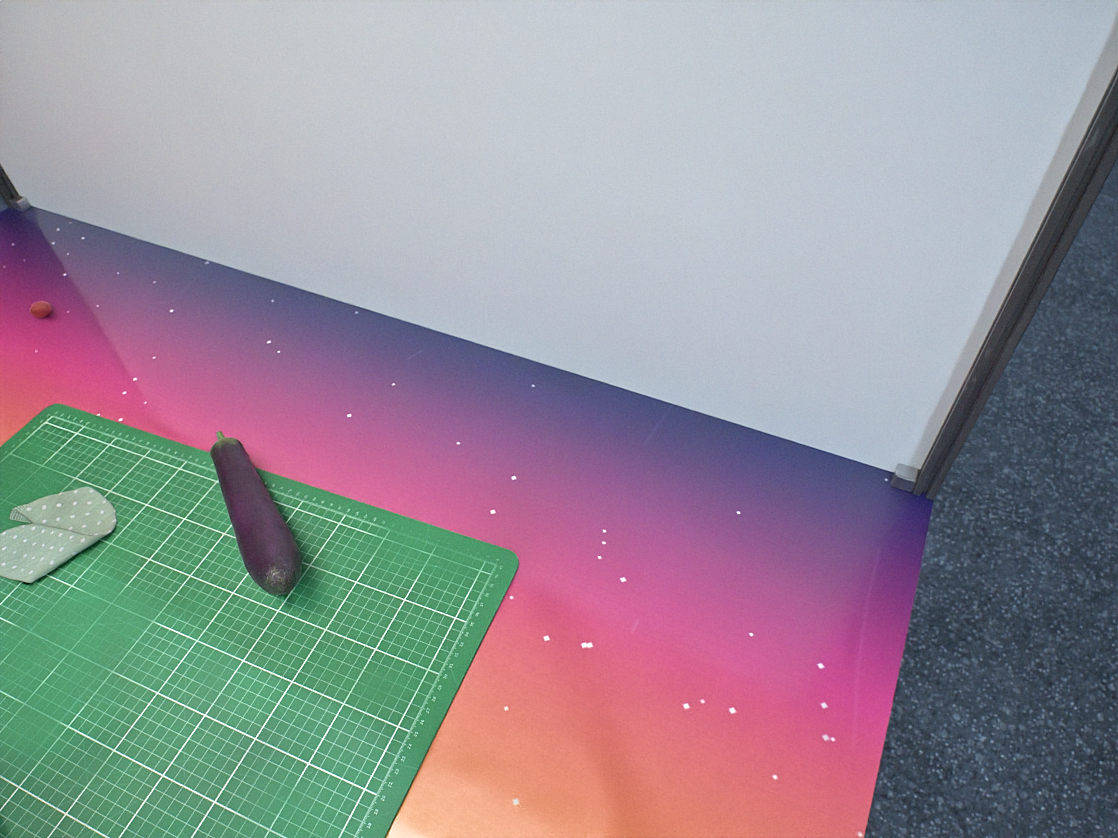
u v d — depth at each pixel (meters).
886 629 0.601
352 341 0.894
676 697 0.572
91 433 0.805
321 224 0.864
